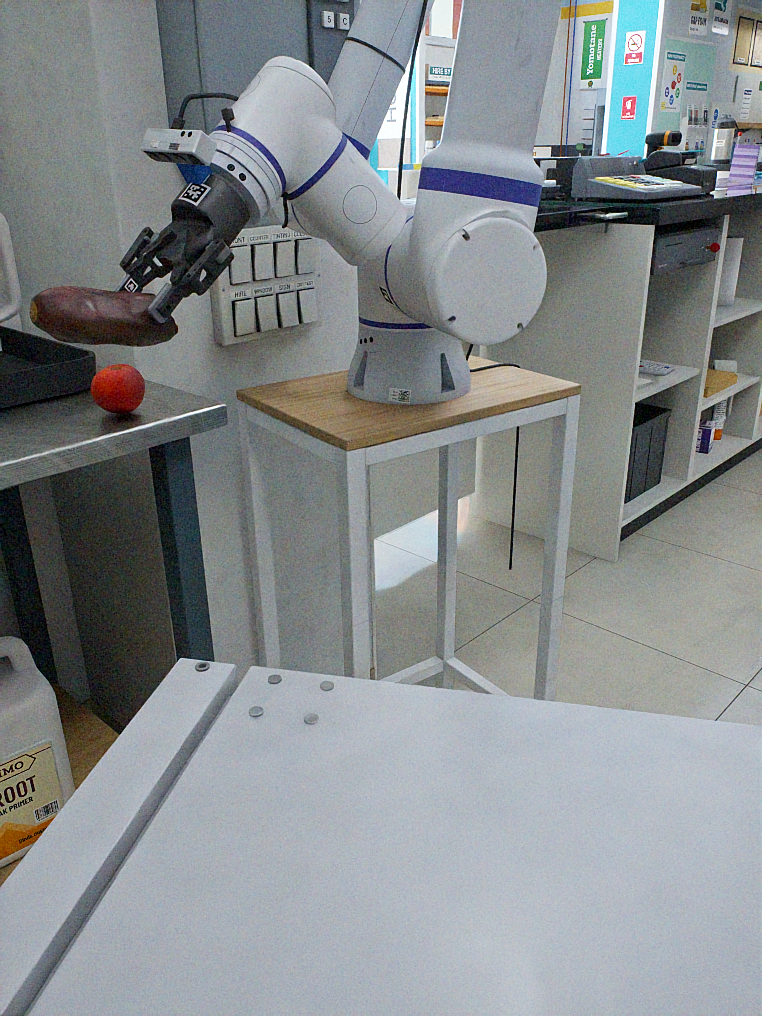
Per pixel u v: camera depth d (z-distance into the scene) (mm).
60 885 385
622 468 2407
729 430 3279
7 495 1479
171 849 404
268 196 917
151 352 1267
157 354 1276
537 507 2663
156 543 1387
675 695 1913
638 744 469
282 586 1615
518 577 2449
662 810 422
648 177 2426
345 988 335
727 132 6332
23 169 1315
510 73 965
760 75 9755
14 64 1237
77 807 430
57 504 1623
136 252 923
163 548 1099
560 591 1489
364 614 1220
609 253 2236
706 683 1954
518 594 2356
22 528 1517
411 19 1050
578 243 2289
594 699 1904
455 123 1004
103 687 1748
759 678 1970
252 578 1479
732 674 1986
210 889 381
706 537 2681
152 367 1276
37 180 1295
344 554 1180
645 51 8054
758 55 9566
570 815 420
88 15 1075
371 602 1843
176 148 845
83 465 914
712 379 2965
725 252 2878
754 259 3024
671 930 358
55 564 1665
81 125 1163
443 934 358
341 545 1181
